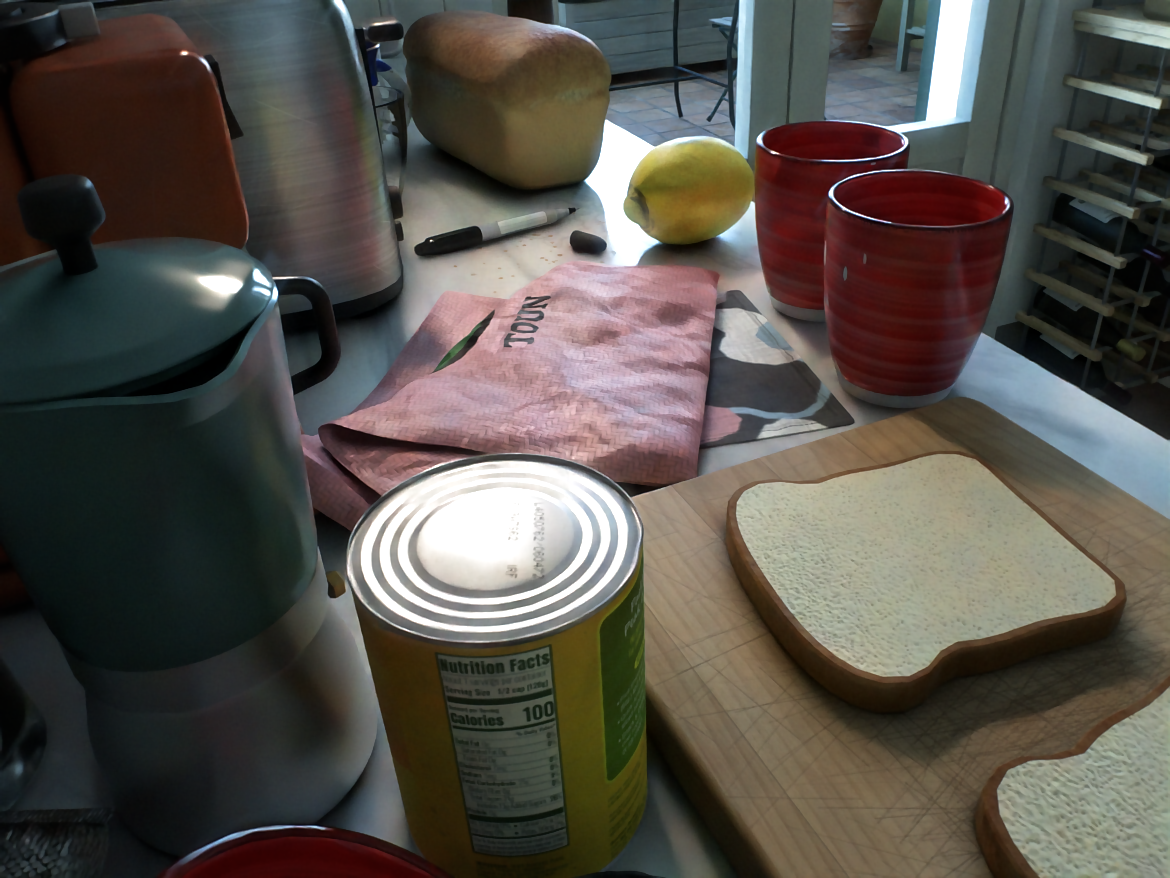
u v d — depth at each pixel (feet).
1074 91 6.507
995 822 0.785
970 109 6.647
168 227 1.084
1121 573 1.095
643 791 0.925
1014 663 0.989
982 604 1.005
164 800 0.865
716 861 0.894
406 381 1.700
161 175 1.055
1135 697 0.941
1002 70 6.560
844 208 1.430
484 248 2.258
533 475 0.873
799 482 1.208
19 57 1.018
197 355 0.677
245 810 0.883
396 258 1.976
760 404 1.589
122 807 0.911
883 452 1.330
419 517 0.828
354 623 1.195
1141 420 6.877
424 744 0.779
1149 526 1.164
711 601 1.093
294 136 1.715
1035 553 1.069
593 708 0.769
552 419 1.444
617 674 0.778
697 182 2.061
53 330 0.664
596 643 0.736
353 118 1.770
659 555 1.167
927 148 6.653
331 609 0.971
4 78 1.080
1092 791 0.804
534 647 0.702
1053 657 0.992
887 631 0.979
